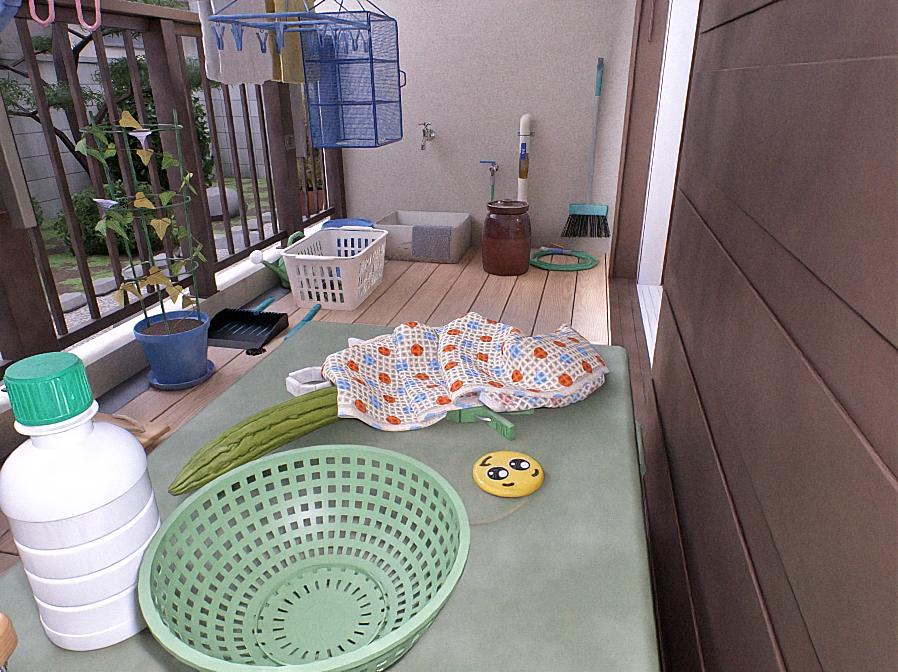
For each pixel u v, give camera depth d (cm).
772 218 31.8
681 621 45.9
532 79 276.4
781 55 33.7
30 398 29.3
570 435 54.1
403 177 307.6
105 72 162.9
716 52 52.8
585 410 58.2
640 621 35.5
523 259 262.1
